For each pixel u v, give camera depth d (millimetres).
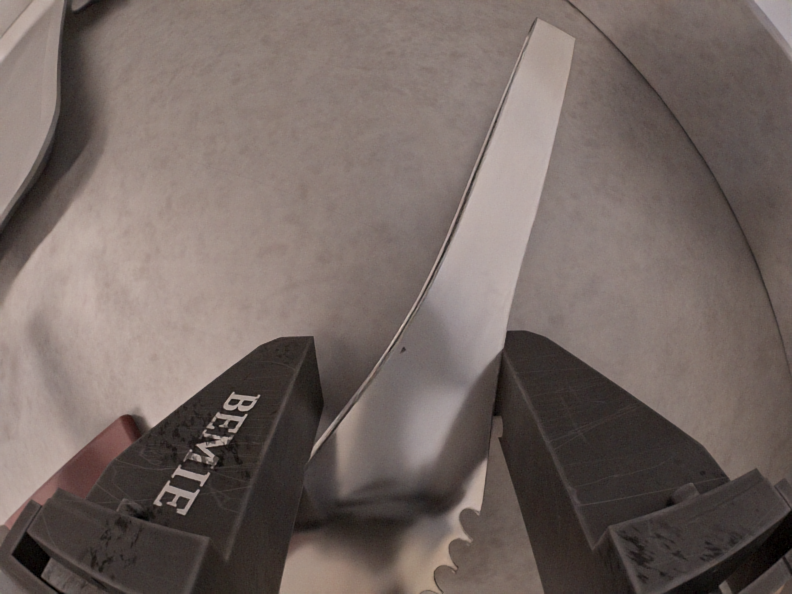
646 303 123
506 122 106
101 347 115
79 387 113
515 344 97
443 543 81
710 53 89
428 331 94
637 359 120
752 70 75
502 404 93
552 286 122
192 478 52
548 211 125
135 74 128
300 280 120
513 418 83
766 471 116
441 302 95
